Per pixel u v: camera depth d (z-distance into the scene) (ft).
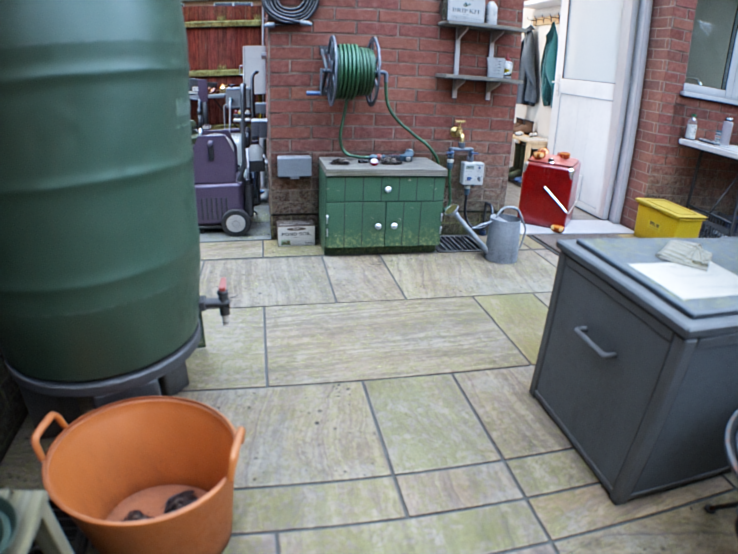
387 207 8.593
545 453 4.459
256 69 15.973
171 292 3.621
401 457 4.392
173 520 2.694
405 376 5.600
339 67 7.511
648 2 9.433
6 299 3.025
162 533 2.719
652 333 3.414
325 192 8.368
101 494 3.485
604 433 3.998
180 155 3.432
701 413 3.482
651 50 9.814
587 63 11.826
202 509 2.837
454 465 4.308
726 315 3.192
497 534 3.583
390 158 8.689
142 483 3.804
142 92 2.922
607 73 11.103
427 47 8.616
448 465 4.308
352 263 8.662
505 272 8.518
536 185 10.813
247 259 8.732
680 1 8.859
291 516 3.723
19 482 3.732
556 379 4.784
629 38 10.014
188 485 3.914
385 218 8.692
